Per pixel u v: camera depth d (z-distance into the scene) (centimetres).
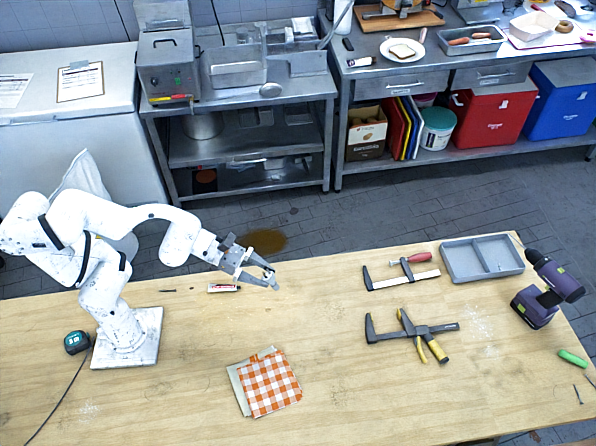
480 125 283.0
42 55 254.5
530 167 313.9
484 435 131.9
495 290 161.9
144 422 135.7
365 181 308.2
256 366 144.4
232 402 138.9
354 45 246.5
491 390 139.9
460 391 139.9
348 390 140.6
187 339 152.1
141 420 136.1
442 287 163.0
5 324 156.7
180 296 162.4
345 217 288.6
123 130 237.9
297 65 243.0
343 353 148.1
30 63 249.6
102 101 227.0
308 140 268.5
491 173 311.0
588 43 243.7
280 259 269.2
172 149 265.4
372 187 304.6
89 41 270.2
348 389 140.8
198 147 266.2
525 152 323.4
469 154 293.8
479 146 296.6
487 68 241.6
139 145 246.7
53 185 258.7
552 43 243.6
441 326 151.8
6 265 269.8
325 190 297.6
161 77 218.0
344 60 237.5
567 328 152.4
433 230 280.9
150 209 112.3
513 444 204.4
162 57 216.4
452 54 237.2
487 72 243.5
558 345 148.7
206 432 133.7
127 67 245.7
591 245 271.9
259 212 292.4
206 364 146.6
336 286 163.9
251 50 251.4
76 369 146.3
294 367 145.5
